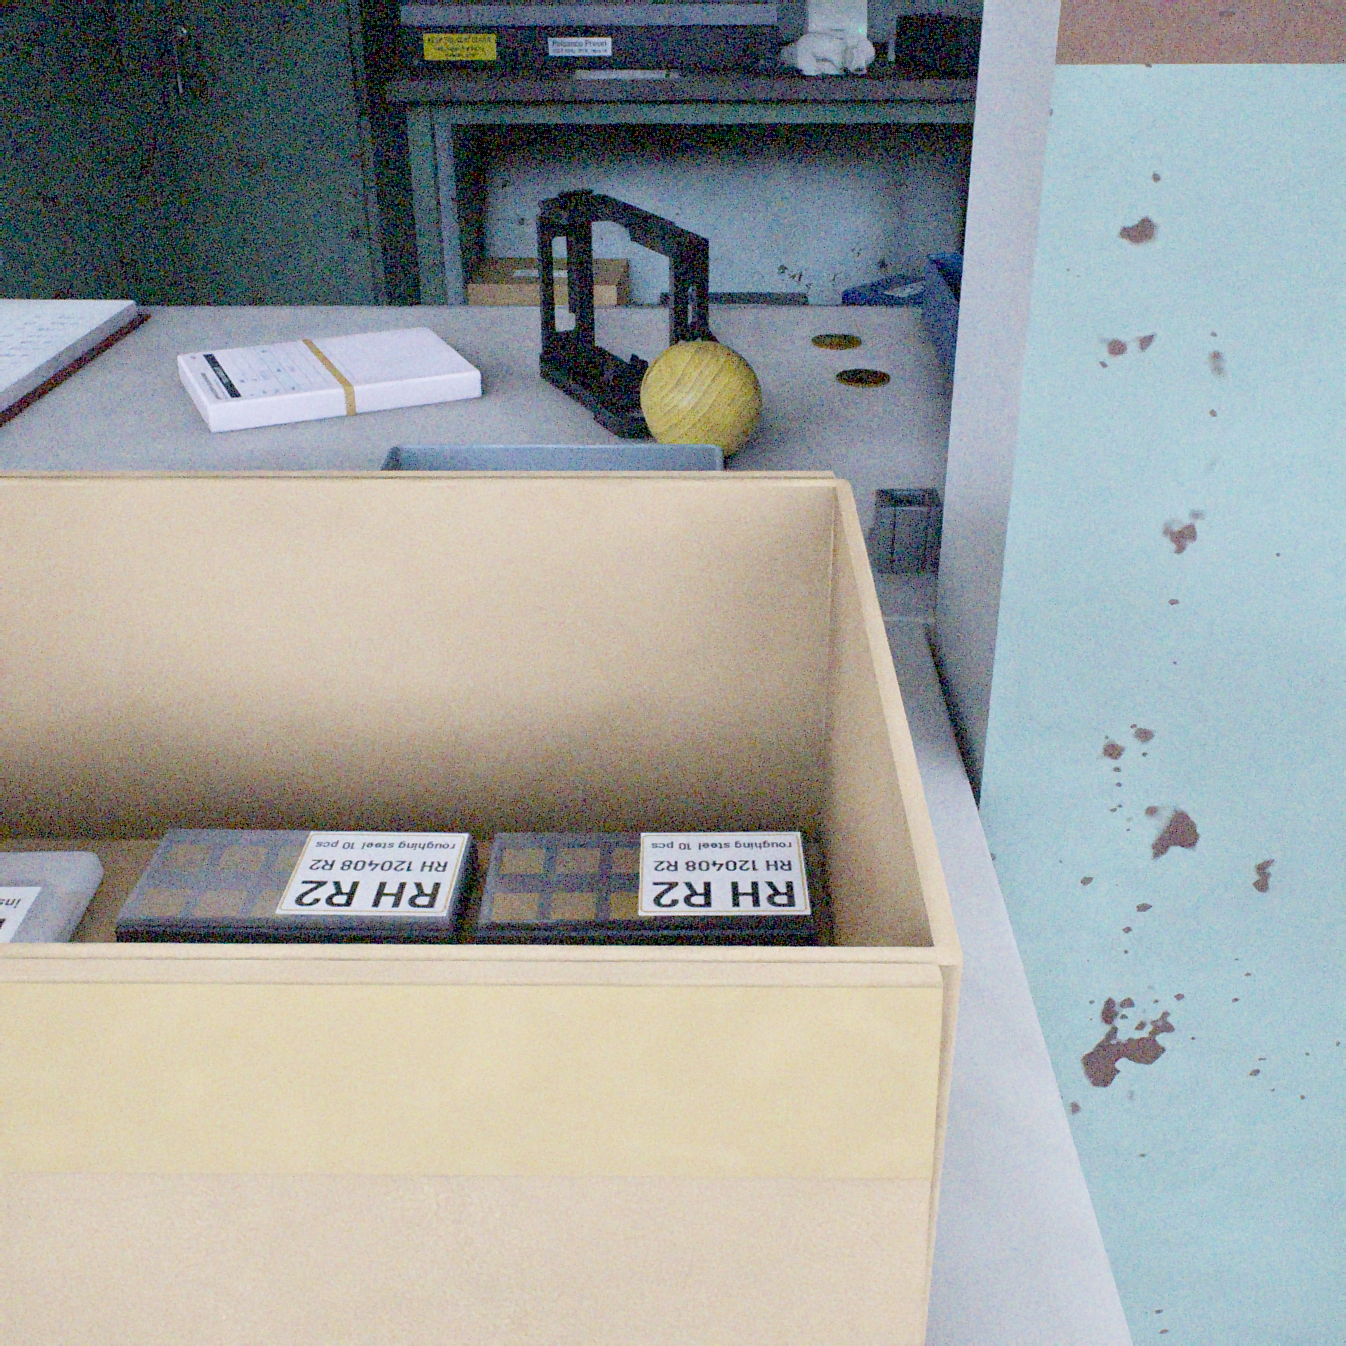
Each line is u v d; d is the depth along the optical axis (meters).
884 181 3.843
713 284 3.967
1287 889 0.531
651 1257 0.246
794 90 3.088
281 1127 0.239
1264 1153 0.587
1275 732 0.502
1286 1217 0.602
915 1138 0.238
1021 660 0.492
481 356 0.960
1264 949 0.543
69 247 3.462
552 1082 0.235
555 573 0.430
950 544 0.579
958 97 3.090
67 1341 0.253
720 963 0.233
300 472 0.425
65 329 0.970
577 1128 0.238
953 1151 0.362
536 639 0.439
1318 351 0.444
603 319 1.038
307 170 3.377
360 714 0.451
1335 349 0.444
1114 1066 0.568
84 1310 0.251
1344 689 0.495
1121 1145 0.586
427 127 3.168
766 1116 0.237
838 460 0.788
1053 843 0.523
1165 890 0.532
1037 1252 0.336
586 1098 0.236
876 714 0.318
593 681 0.445
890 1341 0.251
